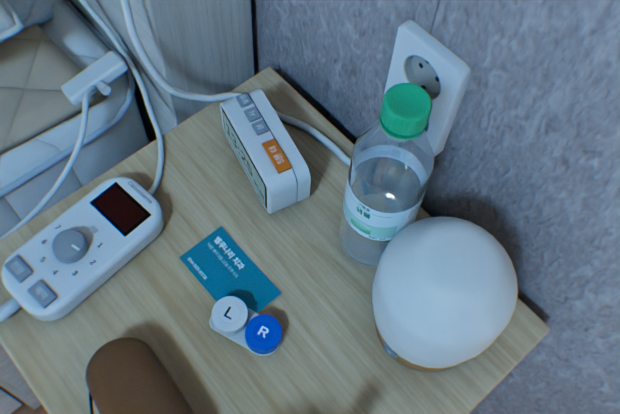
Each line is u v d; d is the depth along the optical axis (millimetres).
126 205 621
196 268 619
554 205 534
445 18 507
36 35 736
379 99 646
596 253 528
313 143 693
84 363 572
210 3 668
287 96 722
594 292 559
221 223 643
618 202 478
